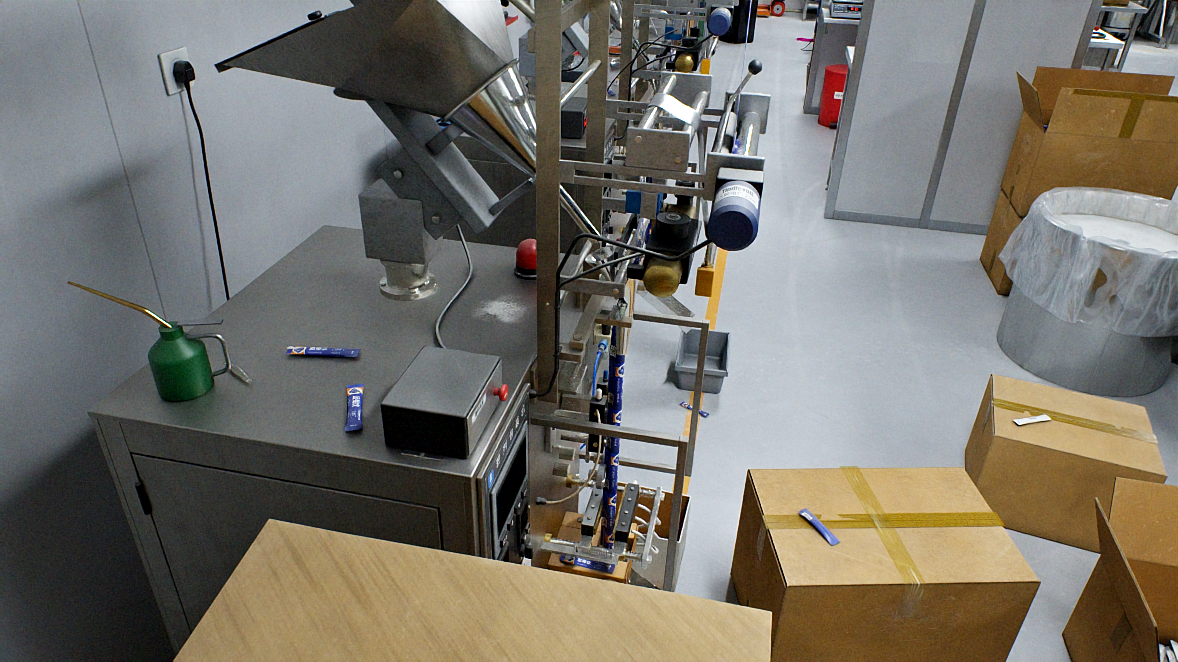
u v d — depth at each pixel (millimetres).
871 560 1853
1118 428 2421
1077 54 3950
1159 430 2971
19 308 1425
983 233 4477
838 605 1821
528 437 1374
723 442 2841
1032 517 2455
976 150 4271
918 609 1839
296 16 2136
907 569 1832
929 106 4213
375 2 1132
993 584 1809
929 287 3917
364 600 754
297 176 2243
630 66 2487
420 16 1158
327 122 2362
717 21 2245
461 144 2413
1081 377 3146
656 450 2793
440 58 1213
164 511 1283
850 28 6126
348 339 1395
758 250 4230
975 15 3961
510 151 1337
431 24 1170
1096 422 2445
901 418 2991
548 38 1095
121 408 1210
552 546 1657
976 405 3076
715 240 1033
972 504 2025
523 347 1388
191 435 1182
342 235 1764
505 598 757
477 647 716
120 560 1758
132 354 1711
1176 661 2032
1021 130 3805
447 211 1419
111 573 1736
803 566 1831
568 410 1753
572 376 1559
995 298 3836
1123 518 1996
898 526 1951
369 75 1219
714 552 2392
